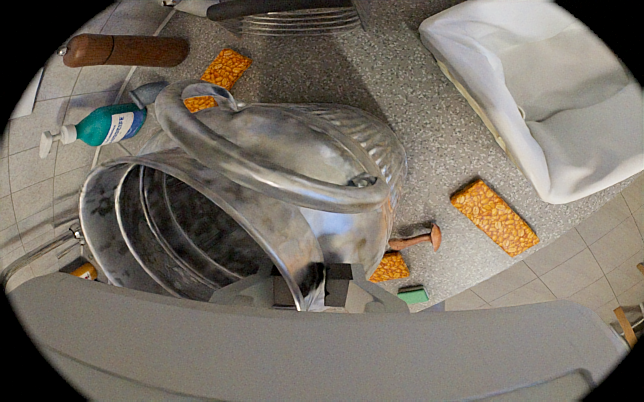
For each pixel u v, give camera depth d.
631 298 1.128
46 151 0.236
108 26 0.199
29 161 0.269
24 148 0.242
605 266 1.115
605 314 1.240
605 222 1.023
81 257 0.664
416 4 0.207
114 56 0.199
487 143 0.266
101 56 0.183
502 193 0.286
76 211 0.498
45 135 0.218
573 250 1.144
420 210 0.323
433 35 0.119
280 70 0.282
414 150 0.292
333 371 0.054
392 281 0.382
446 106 0.260
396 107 0.274
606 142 0.139
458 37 0.118
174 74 0.312
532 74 0.204
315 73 0.276
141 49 0.222
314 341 0.064
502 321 0.071
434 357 0.059
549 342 0.059
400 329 0.070
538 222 0.288
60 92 0.232
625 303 1.157
